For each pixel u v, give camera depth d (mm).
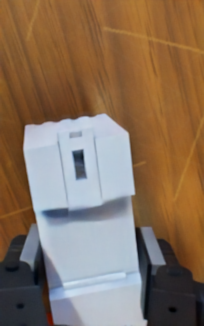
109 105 205
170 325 101
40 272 152
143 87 205
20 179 208
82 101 202
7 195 210
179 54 203
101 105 204
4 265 134
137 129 210
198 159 221
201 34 202
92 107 204
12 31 188
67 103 201
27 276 131
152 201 224
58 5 188
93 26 193
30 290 114
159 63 203
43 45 192
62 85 198
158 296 114
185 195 226
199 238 235
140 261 161
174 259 158
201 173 223
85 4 189
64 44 193
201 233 234
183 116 212
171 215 228
